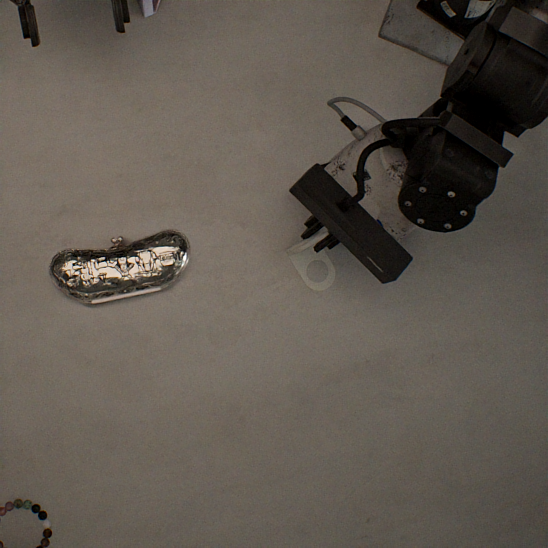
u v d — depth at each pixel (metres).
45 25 0.803
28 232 0.764
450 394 0.764
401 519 0.739
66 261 0.736
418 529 0.738
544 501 0.751
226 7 0.820
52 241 0.764
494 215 0.800
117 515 0.722
